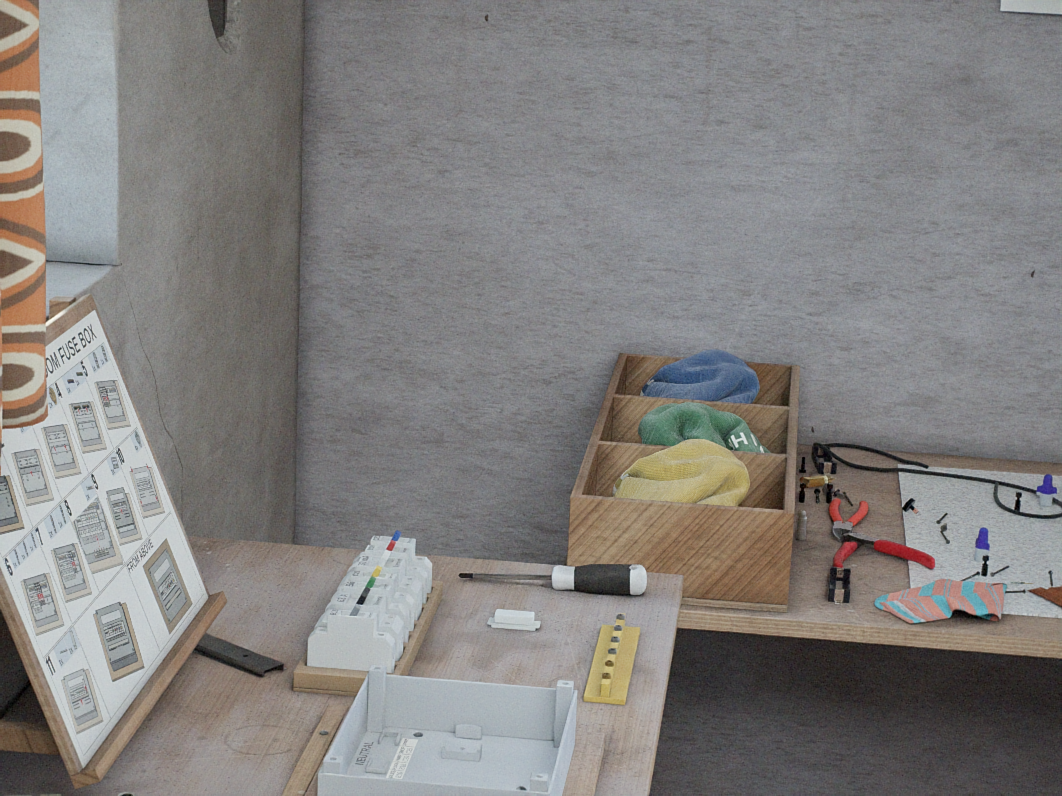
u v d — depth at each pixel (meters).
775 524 2.788
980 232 3.414
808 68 3.383
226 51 2.995
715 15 3.378
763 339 3.486
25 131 1.849
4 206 1.856
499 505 3.590
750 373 3.353
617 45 3.404
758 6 3.368
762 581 2.806
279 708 2.313
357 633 2.356
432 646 2.489
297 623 2.536
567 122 3.438
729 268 3.466
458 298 3.519
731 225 3.450
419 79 3.447
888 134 3.394
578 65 3.417
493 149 3.460
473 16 3.417
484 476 3.582
